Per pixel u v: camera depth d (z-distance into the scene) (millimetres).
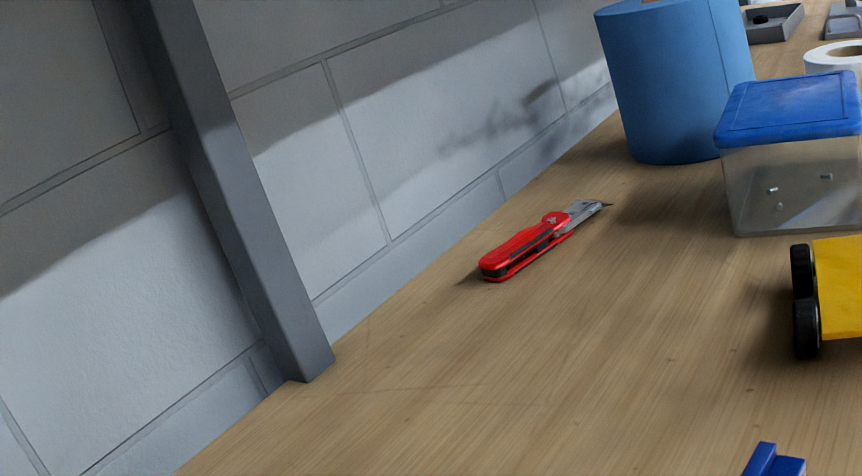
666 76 768
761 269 532
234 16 630
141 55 557
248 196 564
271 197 666
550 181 906
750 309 487
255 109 651
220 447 548
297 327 601
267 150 662
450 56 875
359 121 755
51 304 495
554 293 619
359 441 501
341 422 533
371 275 766
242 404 634
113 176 539
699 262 580
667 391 437
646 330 514
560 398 473
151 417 560
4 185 465
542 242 698
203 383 603
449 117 871
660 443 394
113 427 531
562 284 630
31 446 472
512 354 548
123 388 541
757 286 511
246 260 571
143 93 560
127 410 543
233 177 553
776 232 578
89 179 522
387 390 557
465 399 510
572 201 814
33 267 484
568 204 810
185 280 592
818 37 1214
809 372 396
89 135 522
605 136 1017
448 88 870
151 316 565
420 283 736
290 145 684
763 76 1063
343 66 737
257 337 650
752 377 416
